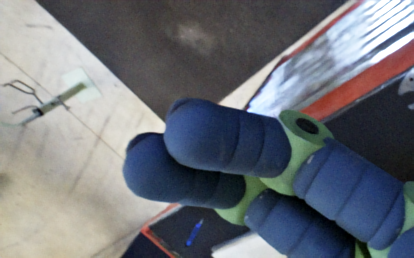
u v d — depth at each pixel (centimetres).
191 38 186.9
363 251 8.6
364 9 120.0
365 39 84.7
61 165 277.8
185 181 8.0
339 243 8.7
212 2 173.3
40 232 338.6
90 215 302.2
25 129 267.0
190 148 7.0
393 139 54.3
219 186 8.5
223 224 76.4
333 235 8.7
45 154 276.2
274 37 173.2
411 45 55.4
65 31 209.4
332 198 7.8
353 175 7.8
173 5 180.2
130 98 221.7
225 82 194.8
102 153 256.5
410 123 52.1
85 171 273.1
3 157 292.3
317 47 117.4
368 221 7.6
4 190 316.7
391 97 50.9
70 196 296.1
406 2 85.0
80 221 311.3
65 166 277.0
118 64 209.9
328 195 7.8
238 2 169.5
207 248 82.4
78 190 288.6
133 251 255.6
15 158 289.1
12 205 326.2
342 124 55.5
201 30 182.8
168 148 7.3
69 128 252.8
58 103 210.8
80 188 286.4
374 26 85.4
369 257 8.5
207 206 8.7
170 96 211.0
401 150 54.8
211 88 199.5
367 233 7.7
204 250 83.1
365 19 98.7
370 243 7.8
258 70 185.3
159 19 186.6
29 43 222.2
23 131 268.9
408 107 51.0
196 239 81.9
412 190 8.0
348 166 7.9
